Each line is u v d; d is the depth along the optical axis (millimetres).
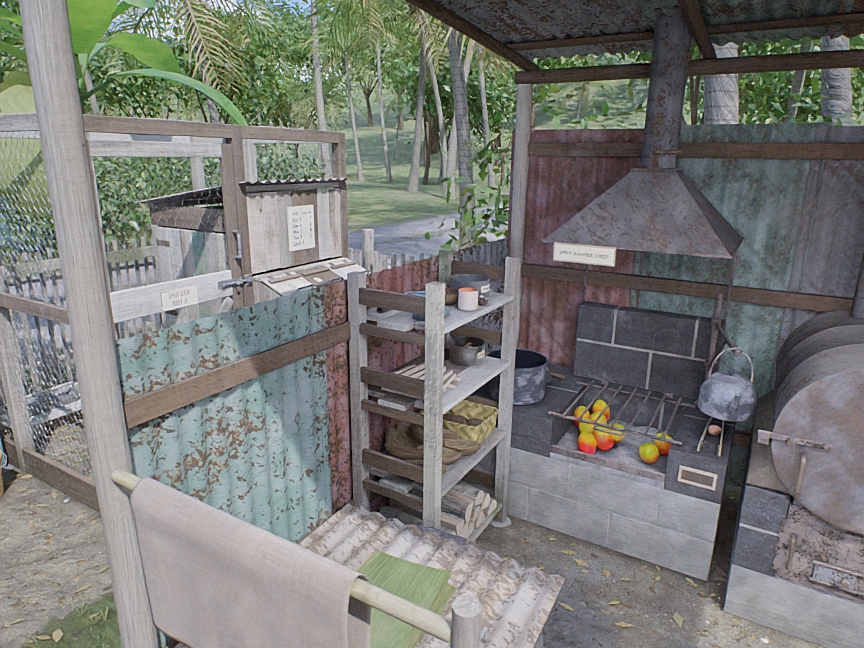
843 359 2066
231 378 1758
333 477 2317
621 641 2225
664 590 2493
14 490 3163
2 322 3118
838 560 2105
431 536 2112
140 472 1566
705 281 3061
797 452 2066
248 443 1897
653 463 2710
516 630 1708
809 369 2153
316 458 2215
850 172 2634
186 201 4011
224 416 1788
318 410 2186
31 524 2875
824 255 2758
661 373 3091
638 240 2447
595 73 3027
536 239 3470
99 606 2360
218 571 1212
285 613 1121
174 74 4844
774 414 2325
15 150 3893
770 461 2185
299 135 3660
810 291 2813
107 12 4282
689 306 3124
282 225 3655
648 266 3183
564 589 2492
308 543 2081
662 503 2573
